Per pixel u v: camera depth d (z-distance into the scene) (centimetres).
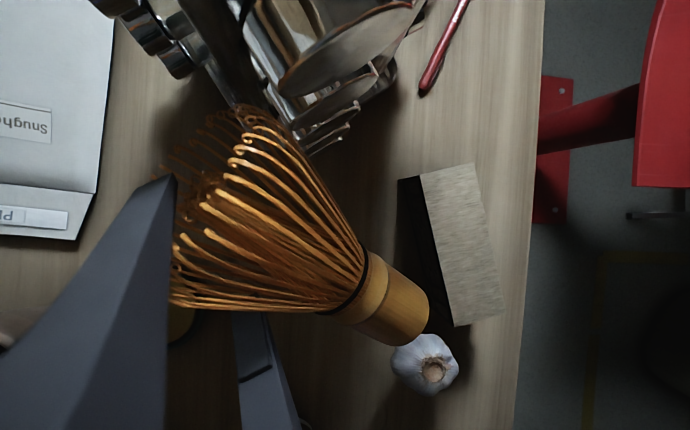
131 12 24.4
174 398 39.4
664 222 145.5
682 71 56.6
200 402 39.7
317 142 26.2
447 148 41.4
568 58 137.6
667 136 56.9
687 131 57.2
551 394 143.5
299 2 8.9
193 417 39.7
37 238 37.1
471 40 41.2
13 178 35.3
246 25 9.9
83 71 35.0
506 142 42.2
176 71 31.6
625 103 74.0
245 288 9.8
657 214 133.0
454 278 34.3
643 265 145.4
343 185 40.3
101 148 37.4
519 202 42.7
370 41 10.9
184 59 31.1
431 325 42.2
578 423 145.5
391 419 42.2
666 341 138.6
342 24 8.9
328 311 13.6
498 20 41.4
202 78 38.2
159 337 5.5
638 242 144.6
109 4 20.6
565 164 137.9
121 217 8.5
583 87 138.8
